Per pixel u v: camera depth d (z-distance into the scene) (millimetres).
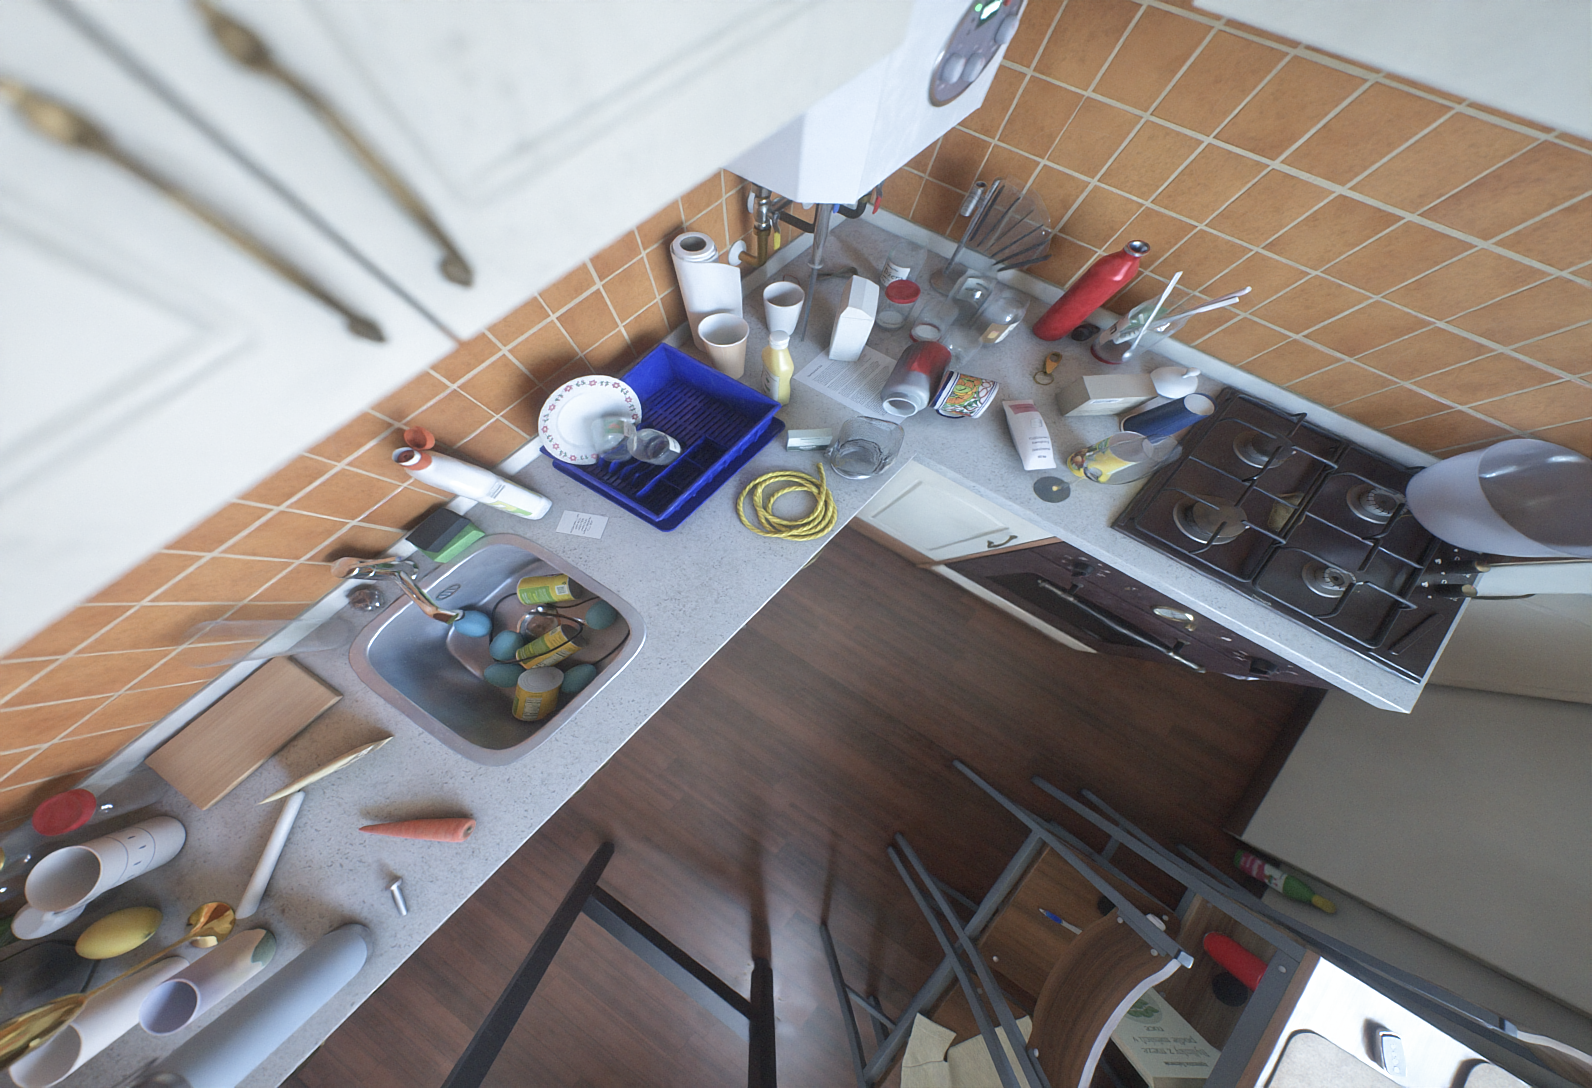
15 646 443
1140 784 1421
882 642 1539
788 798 1397
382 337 211
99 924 565
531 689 749
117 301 156
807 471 806
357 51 156
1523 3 299
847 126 470
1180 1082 724
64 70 119
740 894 1322
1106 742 1455
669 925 1298
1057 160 715
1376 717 1310
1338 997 680
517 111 199
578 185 244
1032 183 762
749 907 1313
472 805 646
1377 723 1298
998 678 1509
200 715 673
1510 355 631
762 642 1534
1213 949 929
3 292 138
